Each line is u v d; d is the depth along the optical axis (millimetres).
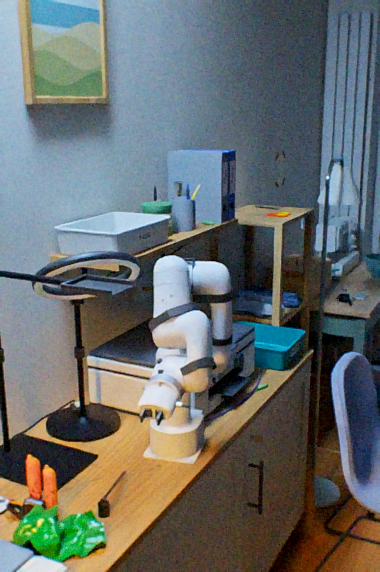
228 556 1850
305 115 3533
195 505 1612
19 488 1510
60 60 1708
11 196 1632
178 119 2324
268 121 3075
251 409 1887
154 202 2034
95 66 1841
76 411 1819
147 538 1391
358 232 3887
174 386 1356
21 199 1665
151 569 1433
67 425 1763
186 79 2340
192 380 1371
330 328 3029
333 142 3829
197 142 2472
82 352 1736
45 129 1713
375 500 2024
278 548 2260
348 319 2978
